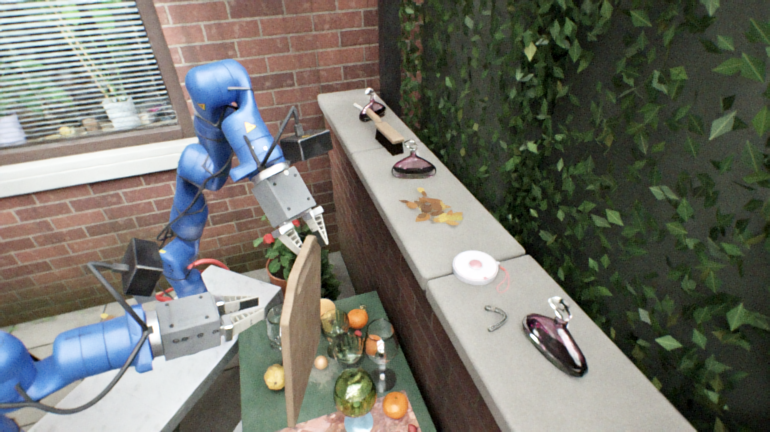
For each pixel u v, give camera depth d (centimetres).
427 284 86.6
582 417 61.5
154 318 56.2
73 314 212.4
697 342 69.4
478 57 116.3
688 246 67.3
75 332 52.0
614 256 90.4
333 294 170.3
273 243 189.3
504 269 88.2
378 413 105.8
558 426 60.5
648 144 69.8
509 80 104.5
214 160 83.6
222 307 63.8
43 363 53.0
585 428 60.2
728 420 72.2
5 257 185.6
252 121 66.0
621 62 74.6
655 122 69.9
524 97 96.1
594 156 89.9
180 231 105.5
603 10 74.4
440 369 98.5
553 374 67.6
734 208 63.9
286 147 58.6
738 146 61.5
